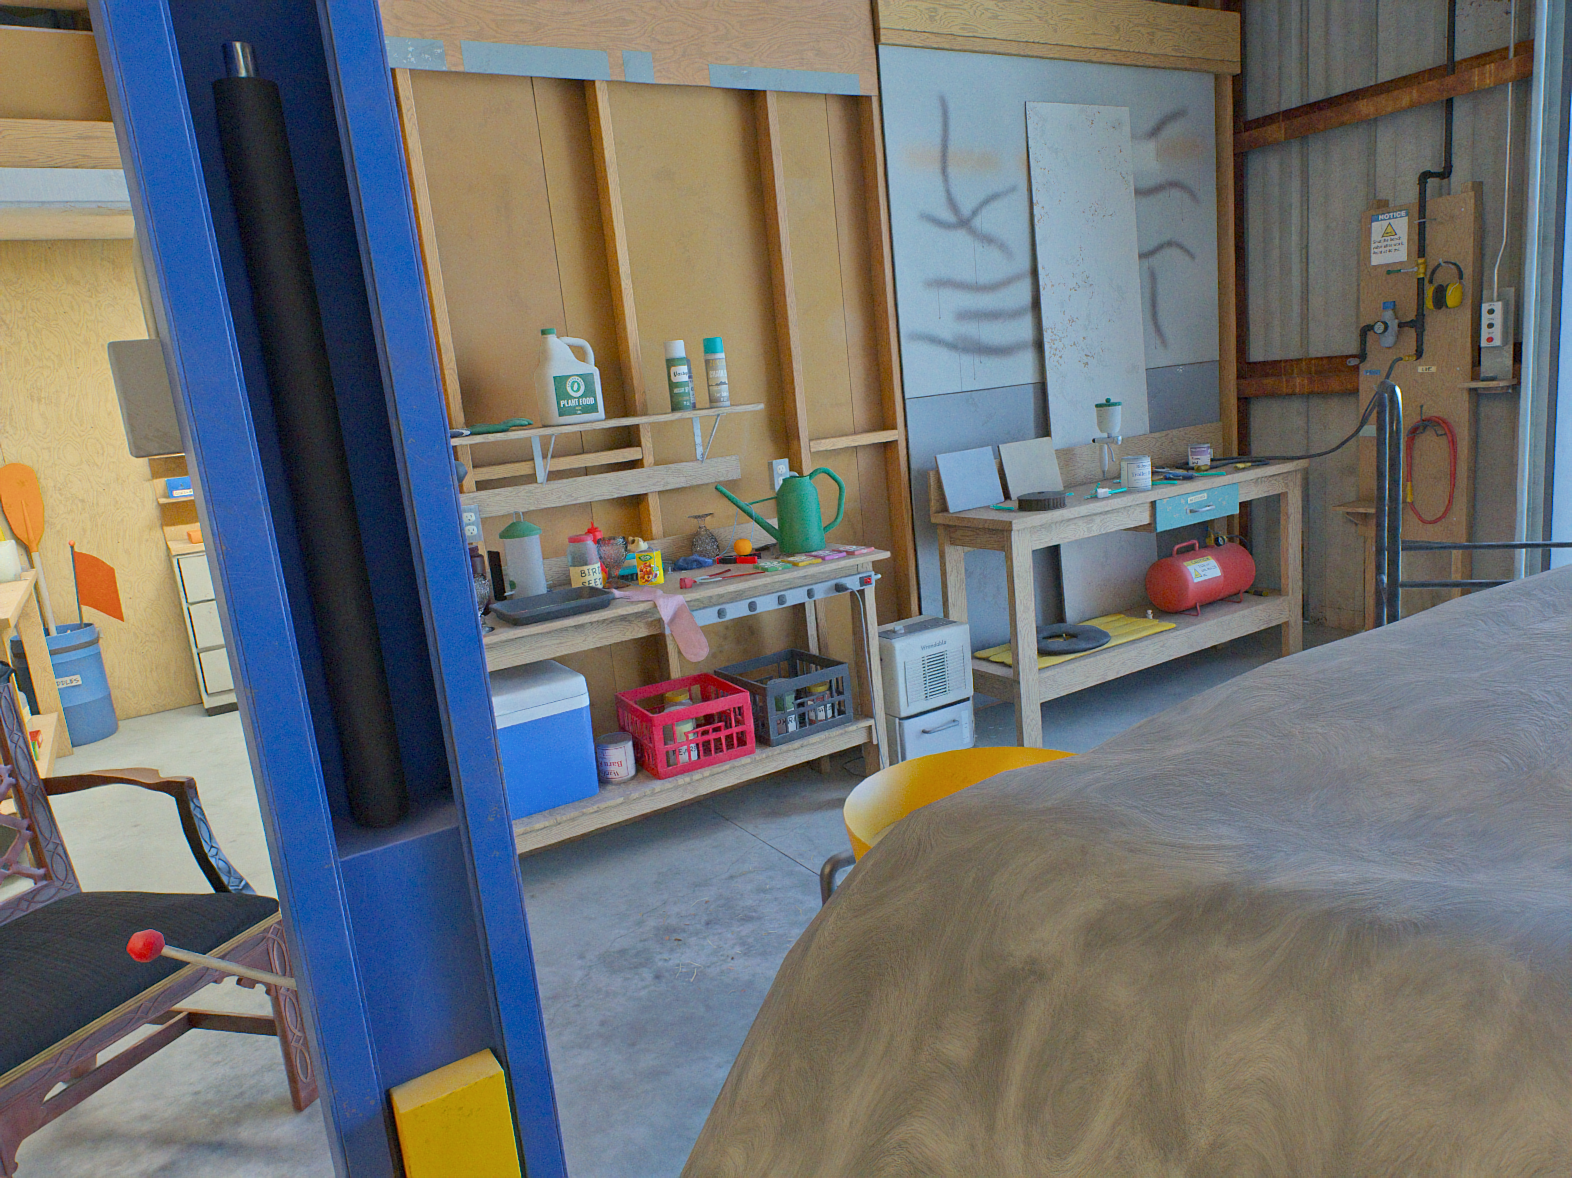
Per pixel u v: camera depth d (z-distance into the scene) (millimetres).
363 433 1389
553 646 2932
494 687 3043
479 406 3317
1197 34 4631
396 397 1231
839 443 3942
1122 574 4698
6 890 3647
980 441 4284
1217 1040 153
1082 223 4408
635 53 3346
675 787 3202
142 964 1999
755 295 3783
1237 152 4911
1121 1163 153
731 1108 203
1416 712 247
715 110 3622
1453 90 4114
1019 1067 170
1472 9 4179
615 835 3580
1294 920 166
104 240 5422
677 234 3600
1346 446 4919
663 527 3697
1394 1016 144
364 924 1309
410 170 3060
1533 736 231
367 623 1326
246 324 1304
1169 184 4687
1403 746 233
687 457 3715
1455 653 284
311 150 1320
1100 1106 159
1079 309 4437
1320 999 151
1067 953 179
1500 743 230
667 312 3613
